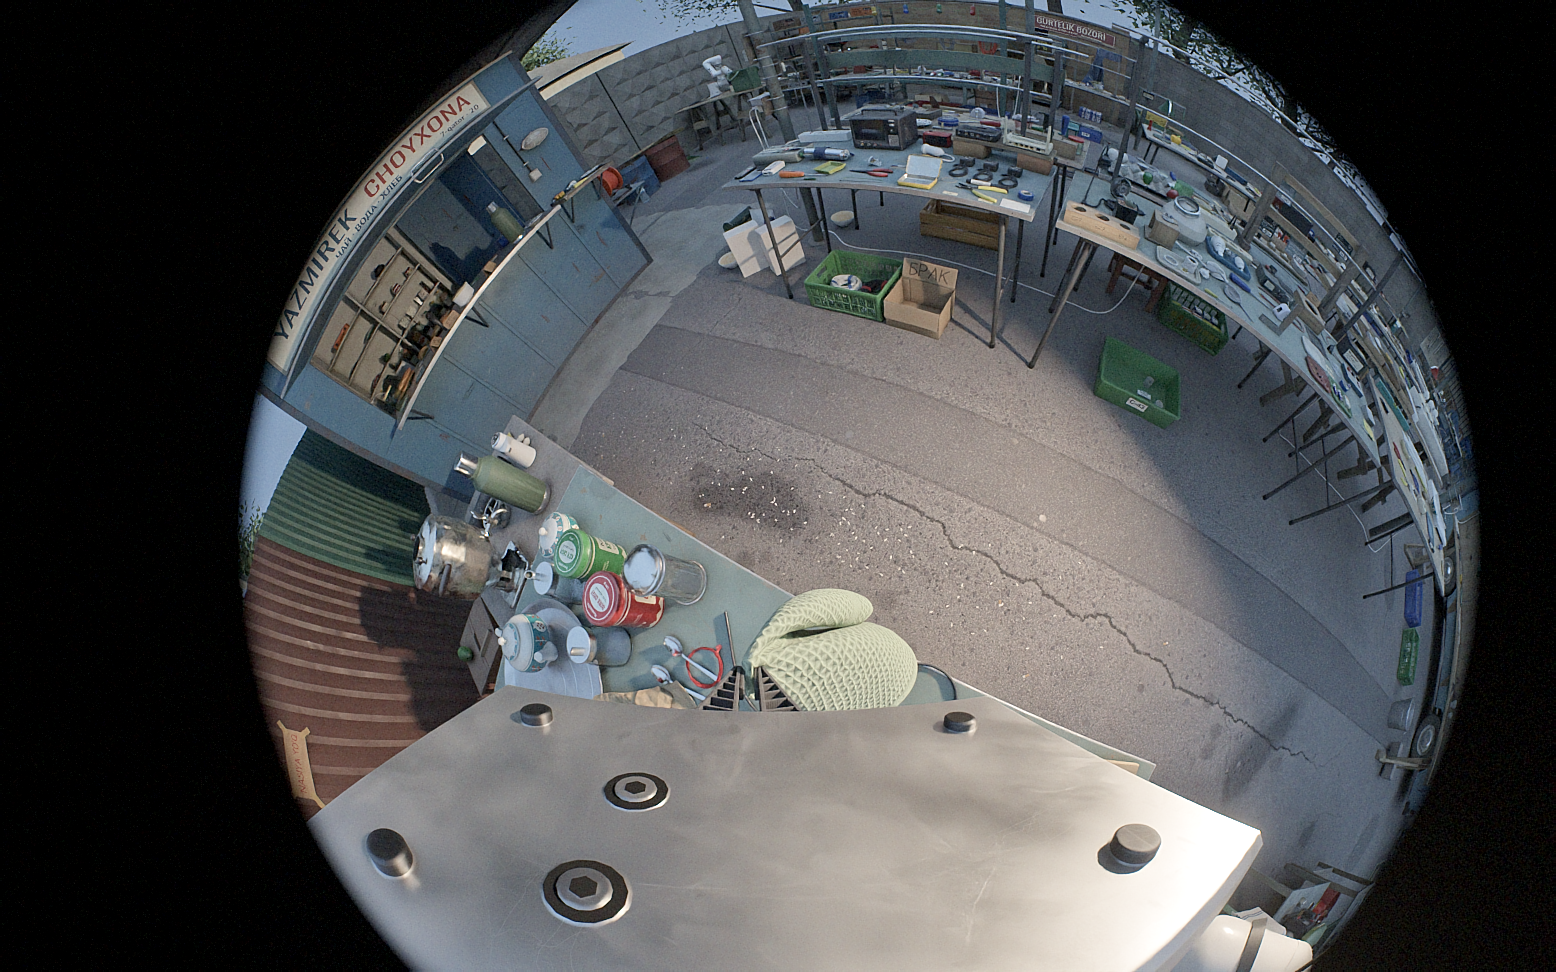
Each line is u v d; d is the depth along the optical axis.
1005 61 0.490
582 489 0.702
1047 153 0.705
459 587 0.608
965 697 0.506
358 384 0.900
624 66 1.132
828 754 0.052
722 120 2.855
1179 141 0.911
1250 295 0.582
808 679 0.217
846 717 0.067
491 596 0.887
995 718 0.066
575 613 0.632
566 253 1.465
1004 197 0.770
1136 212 0.614
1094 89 1.378
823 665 0.227
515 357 1.555
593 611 0.486
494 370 1.454
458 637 1.208
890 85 2.482
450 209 0.863
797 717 0.065
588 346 1.946
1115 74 1.367
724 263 1.802
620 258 1.848
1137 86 0.300
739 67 2.185
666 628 0.595
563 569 0.514
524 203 1.711
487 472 0.680
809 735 0.058
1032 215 0.736
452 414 1.291
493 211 0.766
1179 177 1.843
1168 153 2.060
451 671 0.979
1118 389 1.231
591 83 1.064
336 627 0.407
